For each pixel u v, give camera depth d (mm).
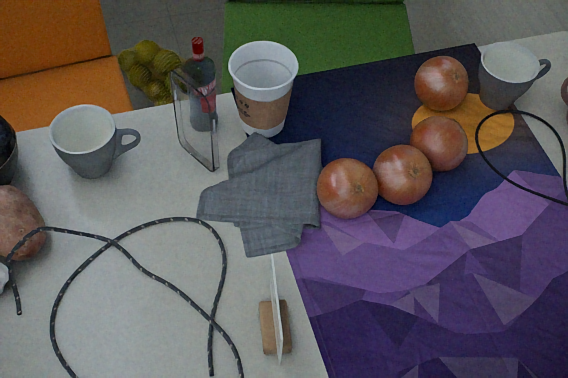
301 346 799
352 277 853
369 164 957
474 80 1060
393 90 1041
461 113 1019
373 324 818
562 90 1016
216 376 774
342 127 994
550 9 1384
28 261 849
